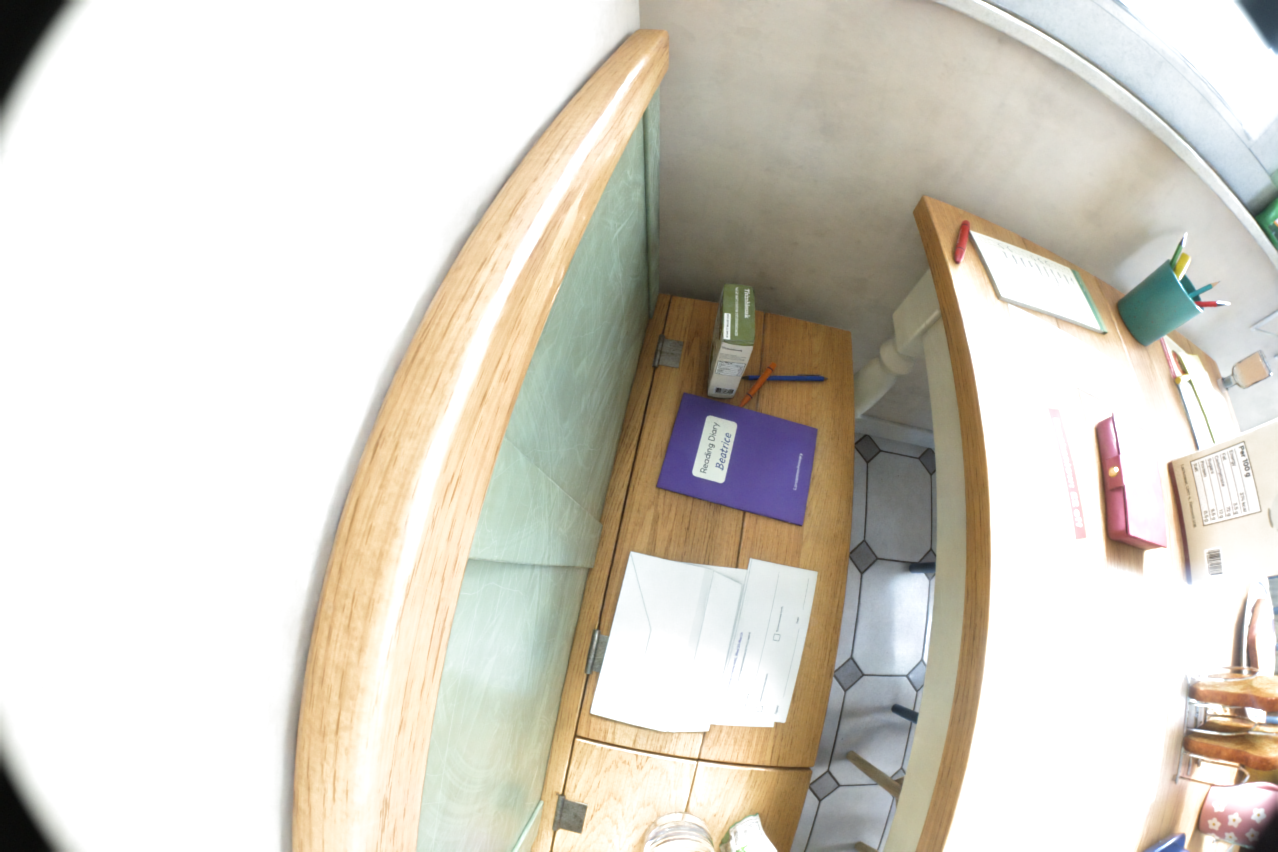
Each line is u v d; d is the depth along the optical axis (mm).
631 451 540
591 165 176
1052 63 165
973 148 292
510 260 134
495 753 215
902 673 796
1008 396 249
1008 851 122
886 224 436
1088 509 212
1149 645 160
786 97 320
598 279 293
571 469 324
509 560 201
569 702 423
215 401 59
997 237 323
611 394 435
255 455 73
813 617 455
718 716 414
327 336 92
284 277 72
